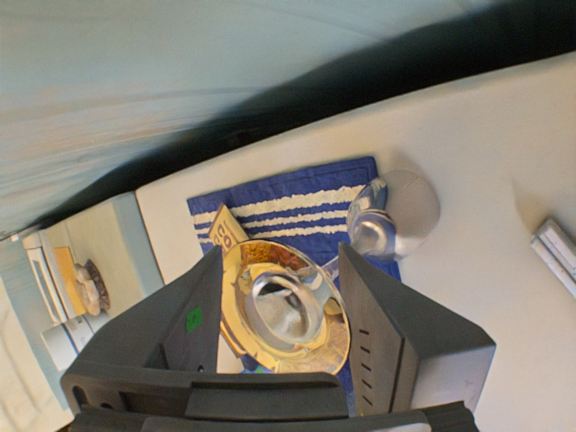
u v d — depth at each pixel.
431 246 0.262
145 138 0.475
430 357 0.067
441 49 0.378
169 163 0.980
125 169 0.765
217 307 0.126
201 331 0.104
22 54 0.127
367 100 0.764
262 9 0.180
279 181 0.337
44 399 1.525
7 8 0.098
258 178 0.359
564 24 0.320
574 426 0.213
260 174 0.355
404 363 0.075
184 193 0.453
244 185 0.369
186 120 0.446
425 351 0.068
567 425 0.216
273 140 0.335
